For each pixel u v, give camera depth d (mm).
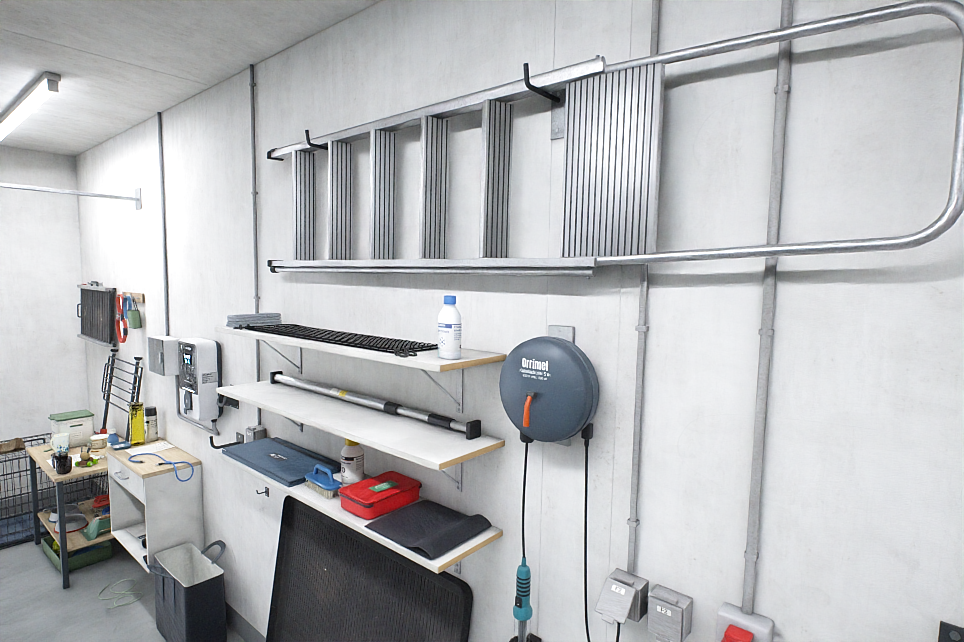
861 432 938
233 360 2523
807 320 982
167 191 2928
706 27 1065
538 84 1220
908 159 874
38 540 3512
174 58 2168
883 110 891
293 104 2057
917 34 856
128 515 3127
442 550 1348
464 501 1585
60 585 3063
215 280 2599
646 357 1189
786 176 990
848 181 928
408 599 1738
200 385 2524
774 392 1025
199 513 2850
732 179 1051
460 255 1536
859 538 949
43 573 3180
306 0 1691
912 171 871
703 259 1017
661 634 1141
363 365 1866
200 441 2837
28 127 3257
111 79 2417
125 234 3427
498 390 1474
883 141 893
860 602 953
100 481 4023
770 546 1045
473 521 1474
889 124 887
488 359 1386
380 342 1642
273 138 2168
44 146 3757
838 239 943
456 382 1570
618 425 1243
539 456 1396
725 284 1071
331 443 2026
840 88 928
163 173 2950
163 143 2925
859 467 943
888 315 903
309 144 1766
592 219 1163
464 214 1516
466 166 1501
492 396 1489
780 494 1028
